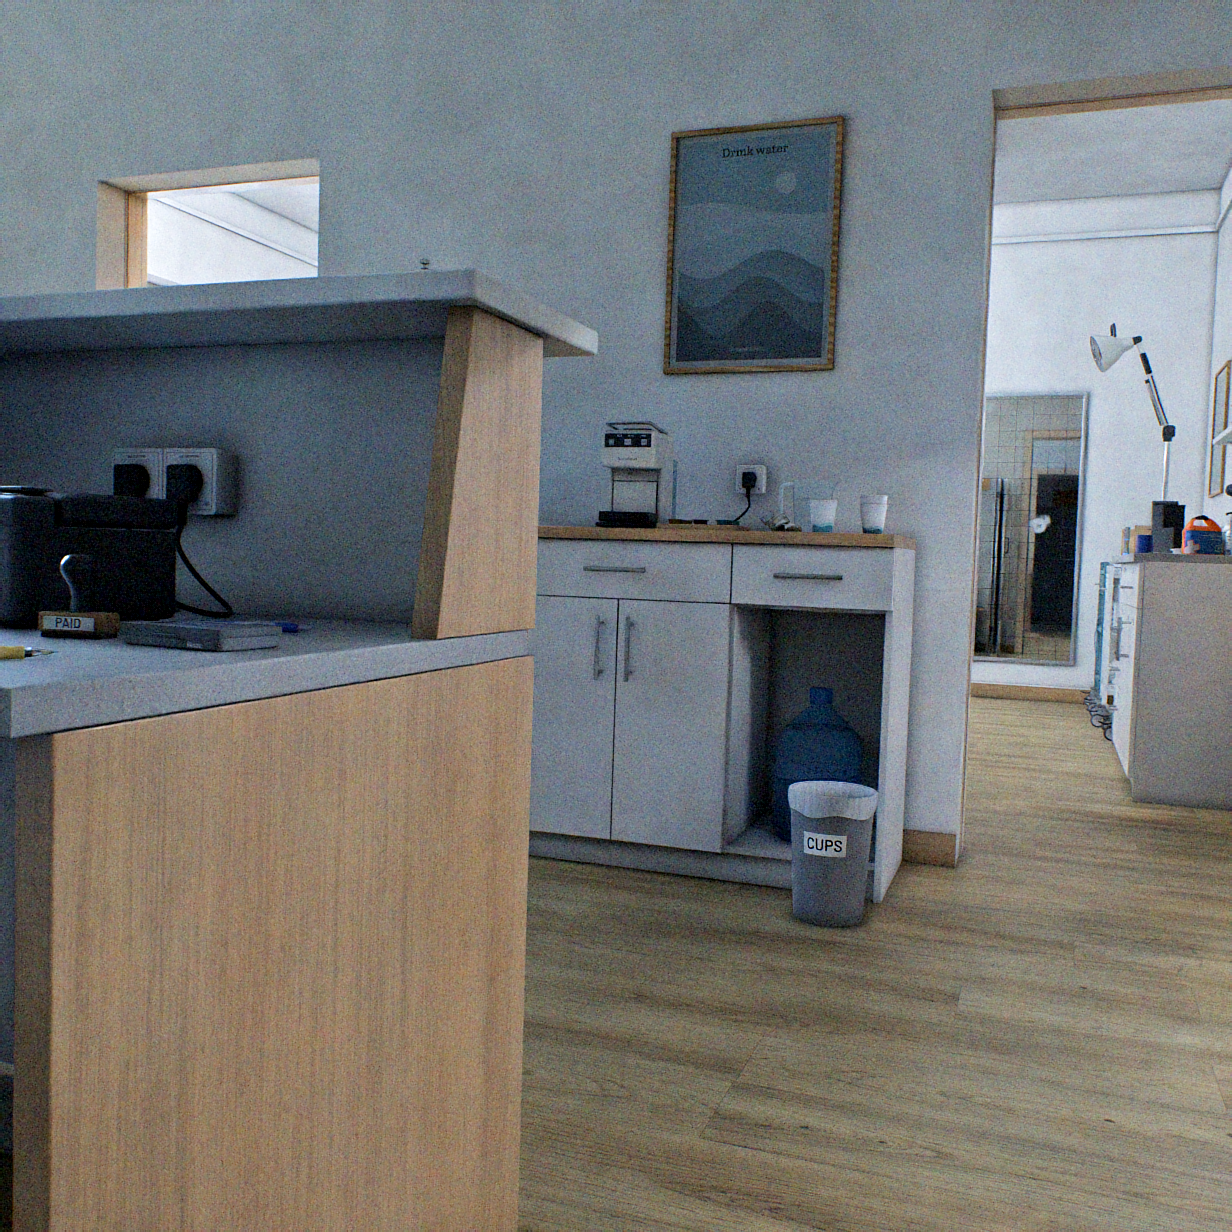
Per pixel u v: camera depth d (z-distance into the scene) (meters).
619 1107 1.756
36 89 4.258
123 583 1.177
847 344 3.284
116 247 4.276
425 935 1.127
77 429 1.531
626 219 3.496
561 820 3.121
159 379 1.482
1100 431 7.229
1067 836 3.648
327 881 0.966
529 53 3.585
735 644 2.972
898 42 3.208
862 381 3.274
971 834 3.632
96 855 0.727
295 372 1.412
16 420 1.566
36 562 1.092
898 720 3.030
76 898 0.713
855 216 3.264
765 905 2.811
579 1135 1.667
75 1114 0.721
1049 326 7.309
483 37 3.637
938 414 3.206
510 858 1.302
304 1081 0.949
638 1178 1.557
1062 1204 1.527
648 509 3.190
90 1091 0.732
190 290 1.242
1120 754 4.665
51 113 4.238
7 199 4.324
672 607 2.992
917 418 3.226
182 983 0.806
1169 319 7.074
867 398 3.271
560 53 3.550
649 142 3.463
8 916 1.603
